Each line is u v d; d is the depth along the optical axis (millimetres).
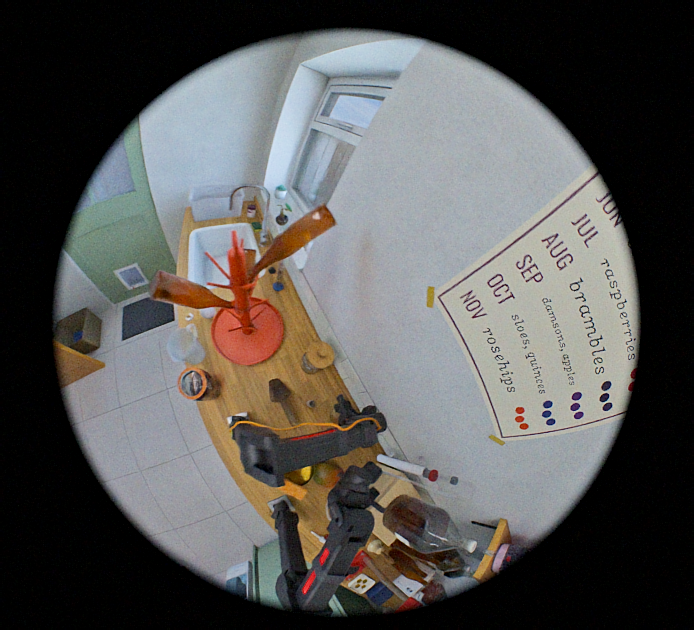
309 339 779
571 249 84
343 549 120
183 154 419
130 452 396
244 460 191
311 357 575
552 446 117
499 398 221
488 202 159
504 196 136
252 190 997
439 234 246
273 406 567
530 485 134
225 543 400
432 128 153
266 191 601
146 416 639
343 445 263
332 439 258
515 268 163
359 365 574
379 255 369
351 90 310
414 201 255
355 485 231
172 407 817
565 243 89
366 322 479
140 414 610
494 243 178
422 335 343
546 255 118
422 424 406
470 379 271
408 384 415
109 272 522
